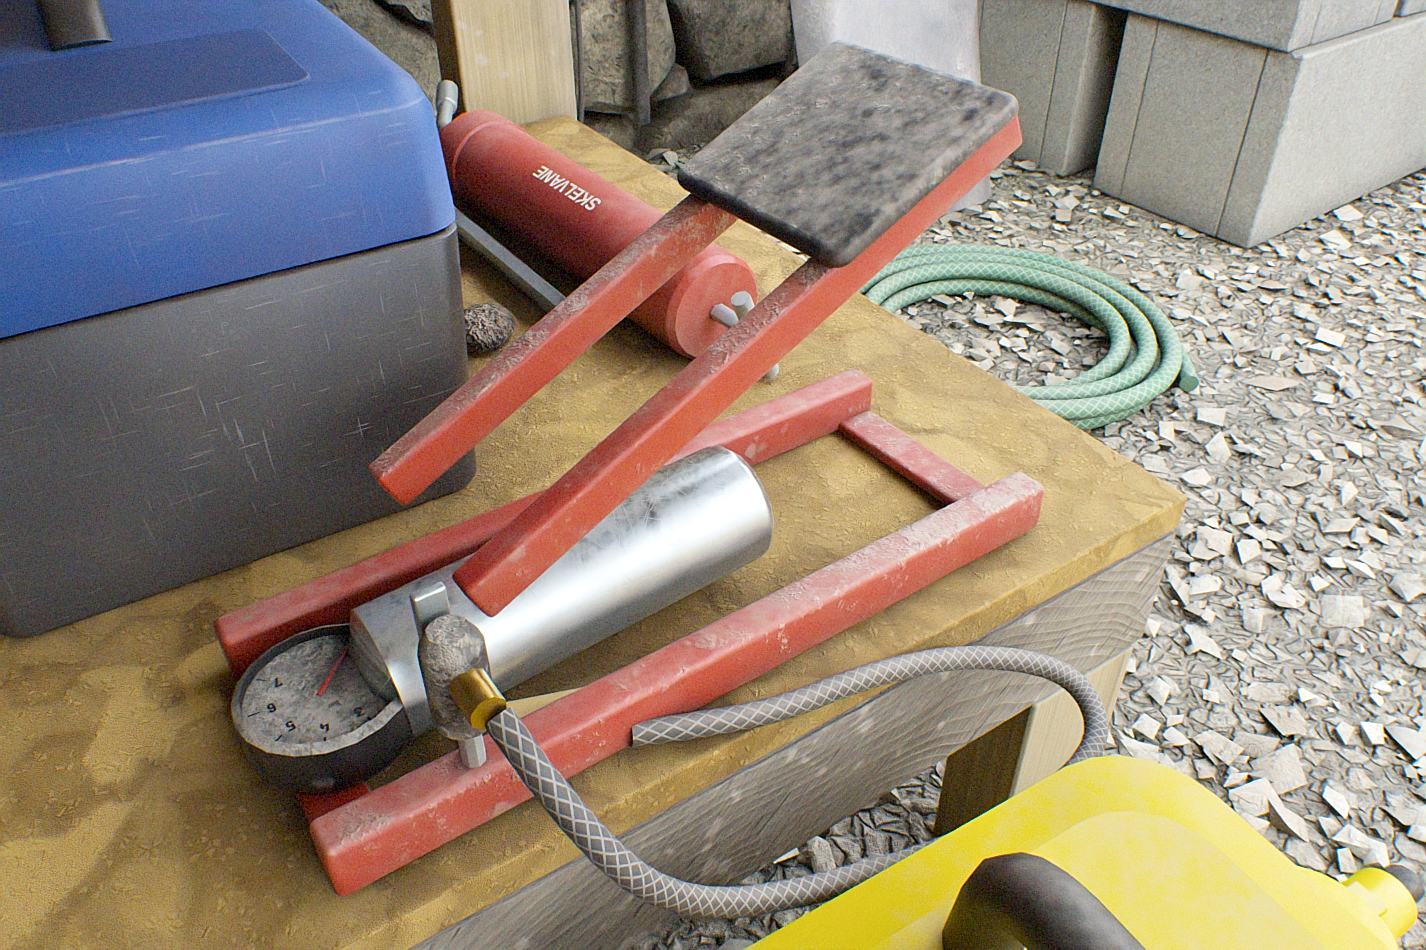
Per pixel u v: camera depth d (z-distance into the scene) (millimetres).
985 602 426
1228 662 723
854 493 481
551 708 349
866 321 604
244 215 367
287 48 410
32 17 452
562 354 382
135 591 421
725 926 574
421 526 464
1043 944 262
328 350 409
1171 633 747
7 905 322
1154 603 770
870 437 503
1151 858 333
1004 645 450
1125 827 342
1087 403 911
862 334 593
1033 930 265
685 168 391
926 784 644
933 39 1201
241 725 338
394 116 378
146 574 420
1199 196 1240
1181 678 711
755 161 377
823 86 389
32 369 355
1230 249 1222
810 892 337
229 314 381
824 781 422
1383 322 1088
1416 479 878
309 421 421
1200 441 925
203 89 366
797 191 358
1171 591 773
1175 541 820
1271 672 715
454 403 372
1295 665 721
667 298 539
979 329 1082
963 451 506
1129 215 1294
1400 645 734
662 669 363
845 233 337
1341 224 1278
